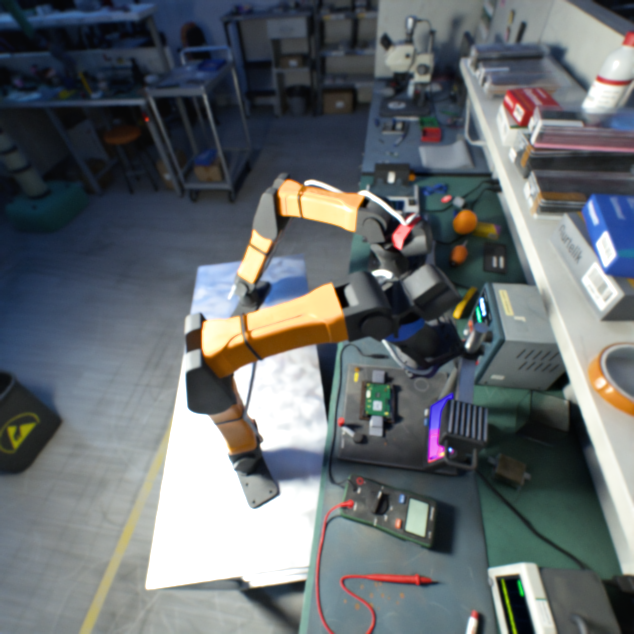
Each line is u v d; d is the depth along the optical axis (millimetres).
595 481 670
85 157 3207
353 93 4029
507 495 677
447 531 644
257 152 3424
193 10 3649
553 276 482
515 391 814
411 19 1608
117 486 1476
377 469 723
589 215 464
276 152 3395
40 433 1571
